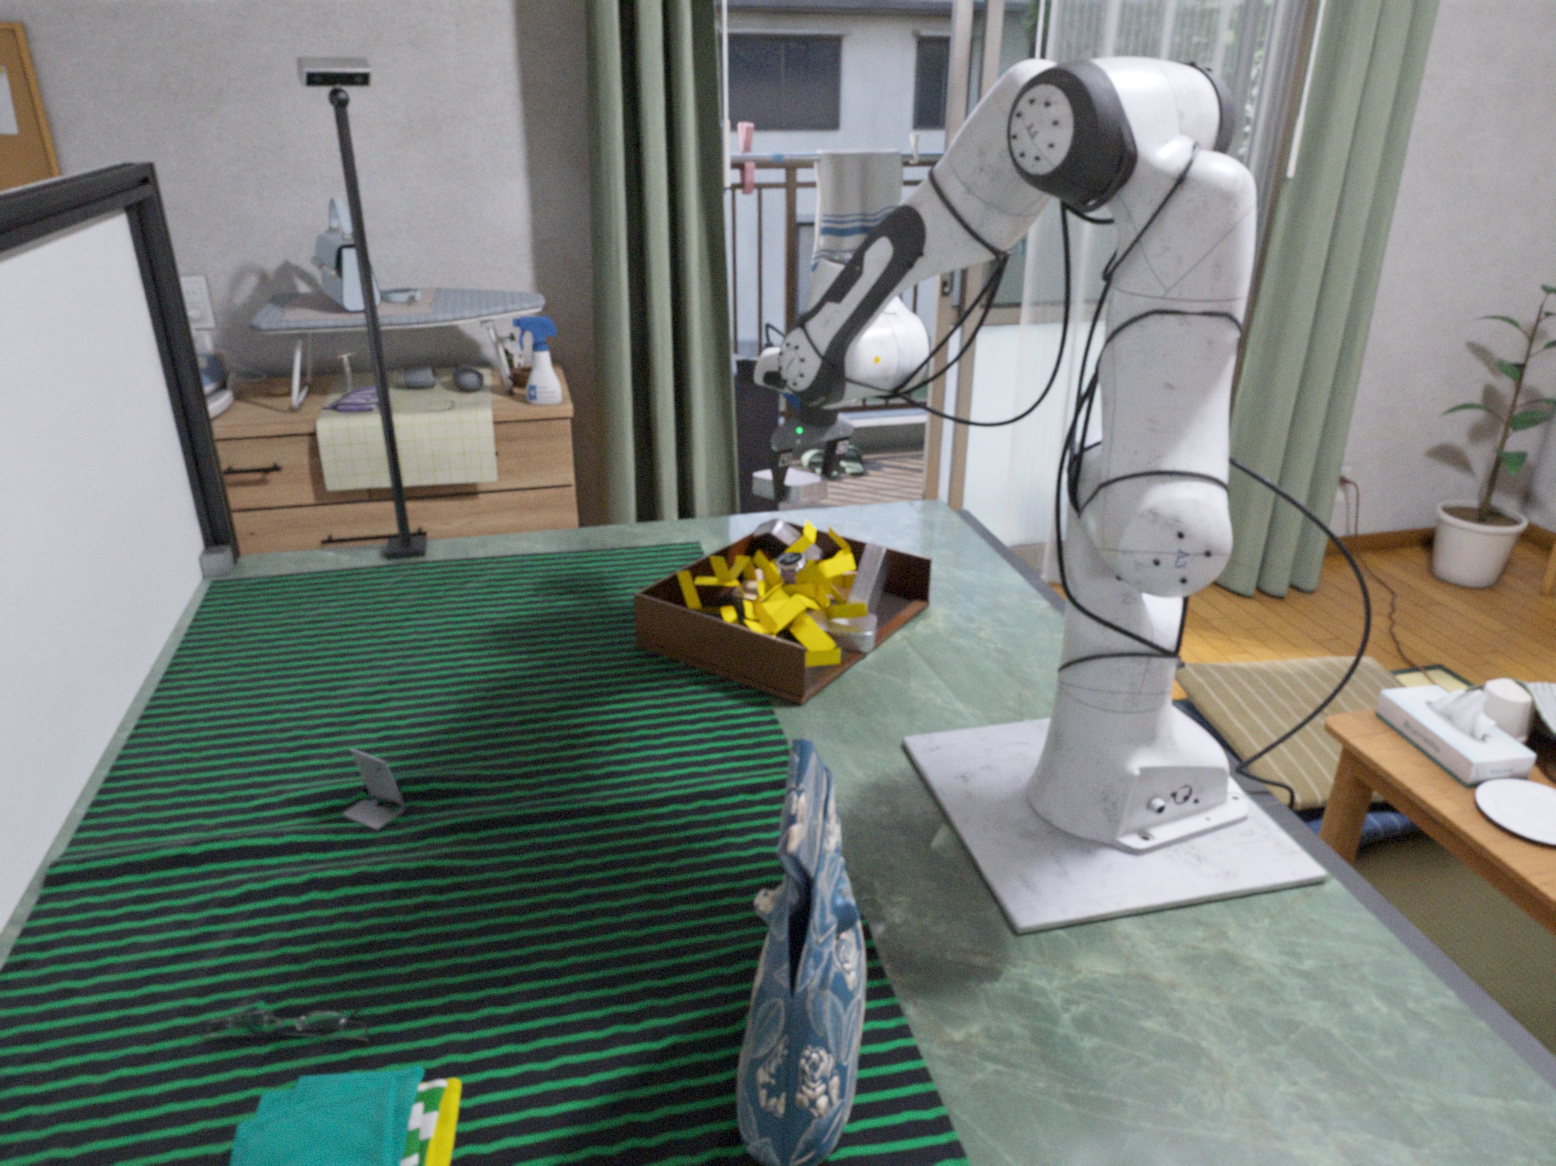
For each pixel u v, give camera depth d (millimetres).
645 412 2796
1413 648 3086
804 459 4433
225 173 2458
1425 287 3343
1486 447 3661
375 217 2568
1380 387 3456
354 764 1227
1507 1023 908
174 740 1268
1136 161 880
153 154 2411
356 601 1600
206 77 2375
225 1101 827
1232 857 1078
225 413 2369
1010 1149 795
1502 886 1669
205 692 1366
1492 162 3220
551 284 2725
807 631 1432
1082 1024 900
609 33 2296
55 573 1167
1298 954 973
